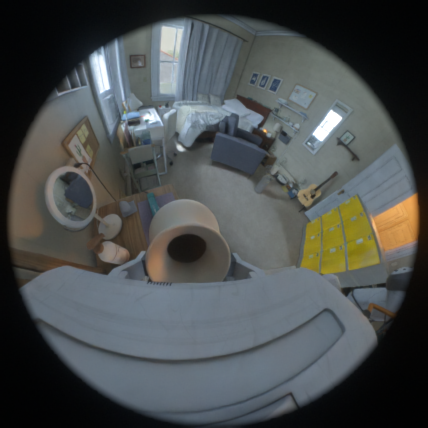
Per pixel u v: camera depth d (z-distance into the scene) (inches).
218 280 3.47
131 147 29.28
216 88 82.30
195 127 68.65
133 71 38.84
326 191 65.29
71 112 7.67
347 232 34.42
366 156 30.41
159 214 4.96
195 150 84.08
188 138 74.14
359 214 30.68
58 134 6.33
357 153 35.00
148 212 19.02
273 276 2.53
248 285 2.22
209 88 79.68
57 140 6.45
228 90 88.24
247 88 78.33
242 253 53.95
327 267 36.92
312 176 71.98
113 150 34.44
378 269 15.59
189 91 73.23
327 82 25.53
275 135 82.81
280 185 90.19
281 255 58.43
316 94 36.81
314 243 54.00
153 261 2.86
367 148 27.86
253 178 83.49
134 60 30.82
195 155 80.66
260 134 85.25
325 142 51.48
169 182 63.20
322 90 31.90
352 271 24.77
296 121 62.10
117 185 35.41
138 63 34.56
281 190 86.94
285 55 30.46
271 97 66.30
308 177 75.49
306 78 34.13
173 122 49.11
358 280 24.10
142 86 54.53
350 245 30.20
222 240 3.20
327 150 52.88
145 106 71.80
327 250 42.23
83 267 8.00
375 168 25.30
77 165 10.82
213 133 81.18
